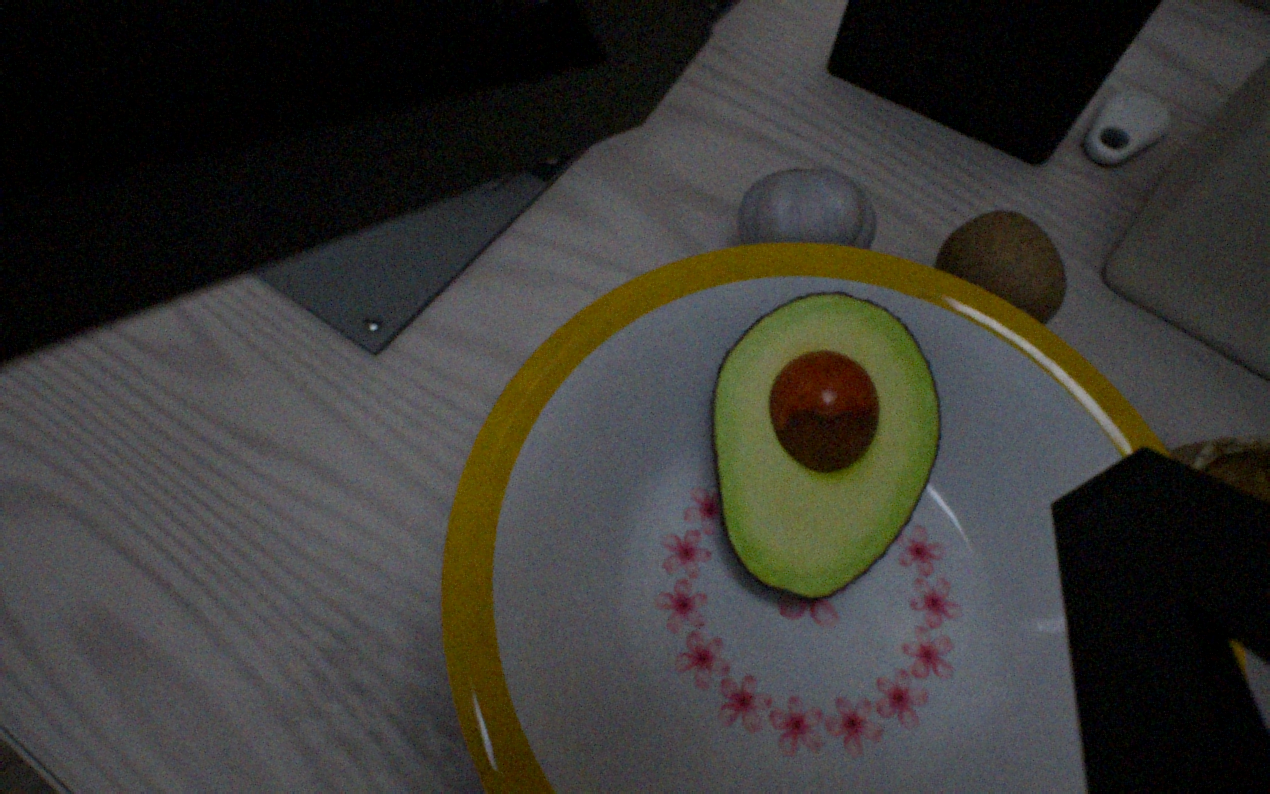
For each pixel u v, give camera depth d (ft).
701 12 0.196
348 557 0.813
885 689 0.766
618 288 0.800
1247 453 0.766
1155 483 0.221
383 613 0.789
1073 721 0.700
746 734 0.739
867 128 1.158
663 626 0.780
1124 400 0.777
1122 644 0.195
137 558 0.798
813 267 0.833
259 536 0.817
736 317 0.835
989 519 0.832
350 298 0.949
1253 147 0.815
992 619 0.801
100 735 0.722
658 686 0.752
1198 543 0.197
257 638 0.770
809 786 0.720
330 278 0.960
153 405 0.878
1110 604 0.206
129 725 0.727
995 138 1.139
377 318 0.934
